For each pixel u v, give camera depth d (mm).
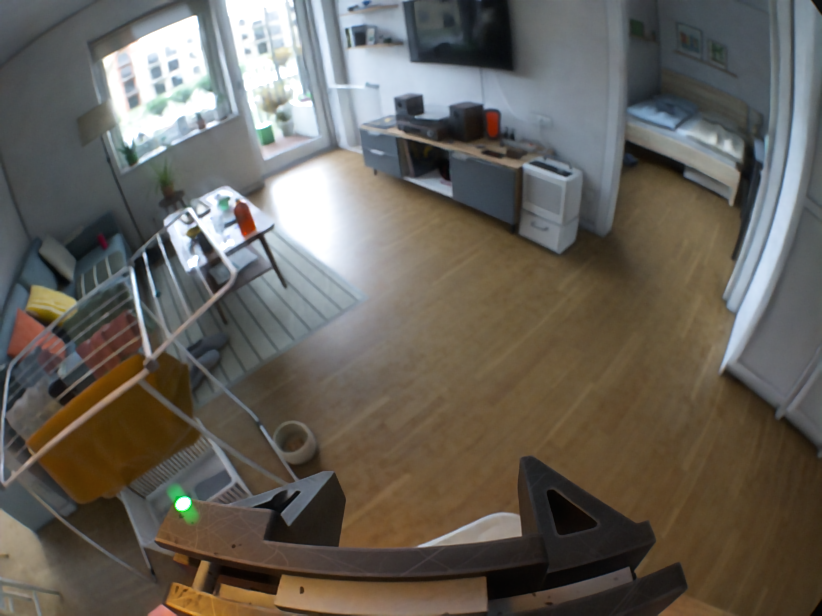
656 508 1046
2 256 1406
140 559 1058
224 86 2900
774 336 1020
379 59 2956
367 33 2733
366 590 57
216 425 1591
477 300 1991
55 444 518
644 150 3416
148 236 2957
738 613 501
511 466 1319
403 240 2475
